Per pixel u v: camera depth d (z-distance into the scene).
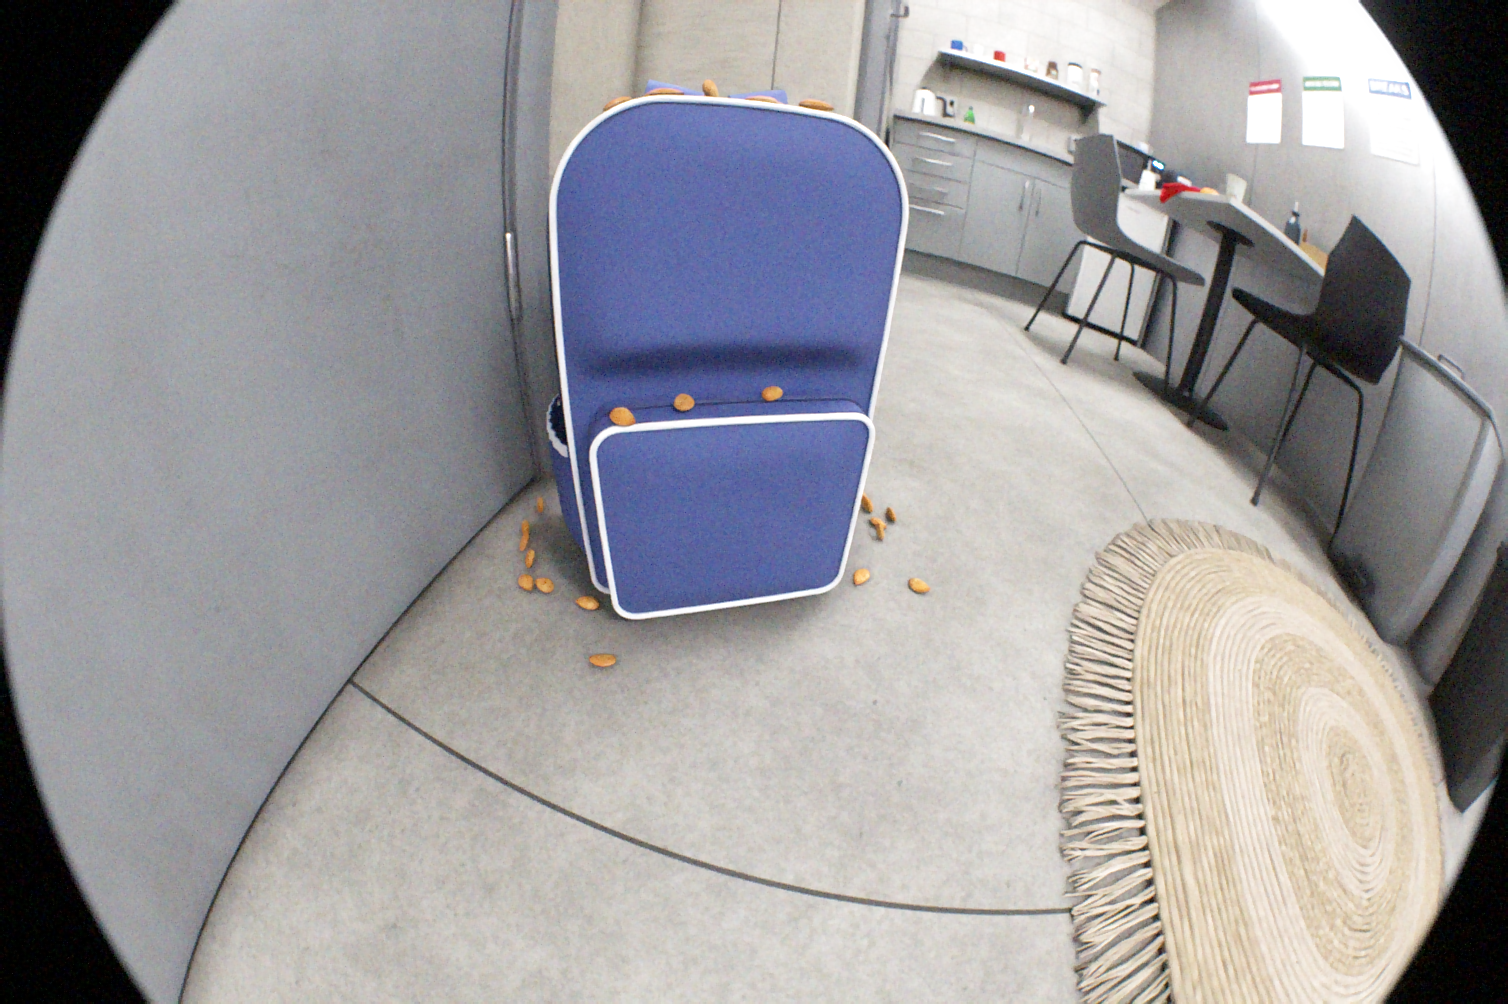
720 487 0.338
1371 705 0.266
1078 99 1.751
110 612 0.069
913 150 1.970
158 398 0.101
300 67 0.099
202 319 0.121
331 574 0.275
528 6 0.244
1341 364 0.528
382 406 0.303
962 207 2.078
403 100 0.201
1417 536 0.289
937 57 1.891
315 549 0.256
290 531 0.230
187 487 0.135
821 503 0.372
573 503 0.376
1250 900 0.162
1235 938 0.142
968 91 2.030
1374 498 0.453
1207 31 0.767
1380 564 0.418
